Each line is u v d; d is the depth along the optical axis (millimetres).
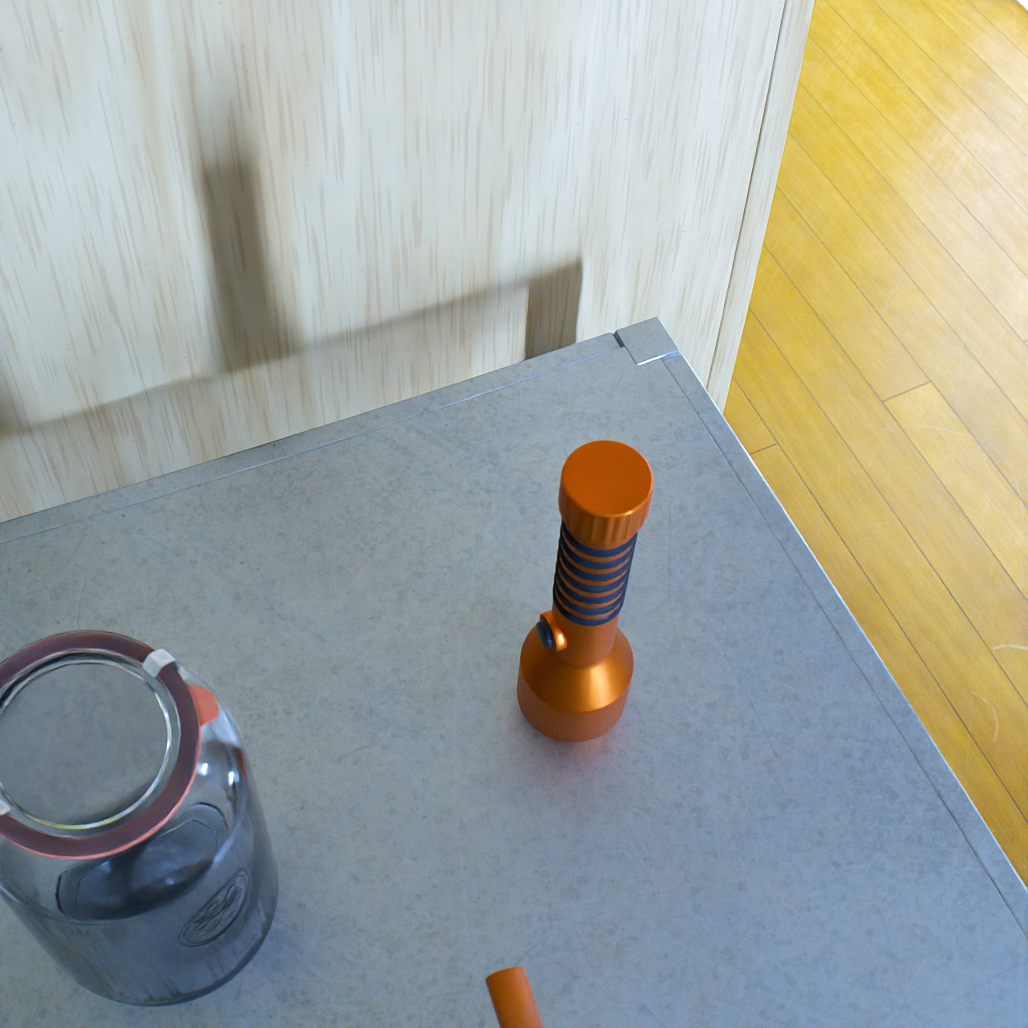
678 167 695
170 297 626
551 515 597
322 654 552
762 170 726
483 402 644
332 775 513
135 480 702
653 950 454
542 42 608
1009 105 2069
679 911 465
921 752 502
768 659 539
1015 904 452
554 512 598
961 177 1961
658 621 556
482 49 598
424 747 520
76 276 598
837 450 1633
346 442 630
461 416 638
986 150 2000
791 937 453
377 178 625
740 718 521
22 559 589
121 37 529
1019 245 1858
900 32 2209
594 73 631
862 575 1504
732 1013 434
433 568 580
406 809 501
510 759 514
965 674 1401
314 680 543
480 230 672
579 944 458
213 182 592
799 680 531
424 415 640
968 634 1437
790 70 683
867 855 474
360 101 592
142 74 543
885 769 499
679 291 764
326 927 467
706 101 671
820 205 1935
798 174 1983
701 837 485
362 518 600
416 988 449
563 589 464
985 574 1490
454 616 563
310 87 578
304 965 457
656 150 681
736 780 502
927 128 2041
